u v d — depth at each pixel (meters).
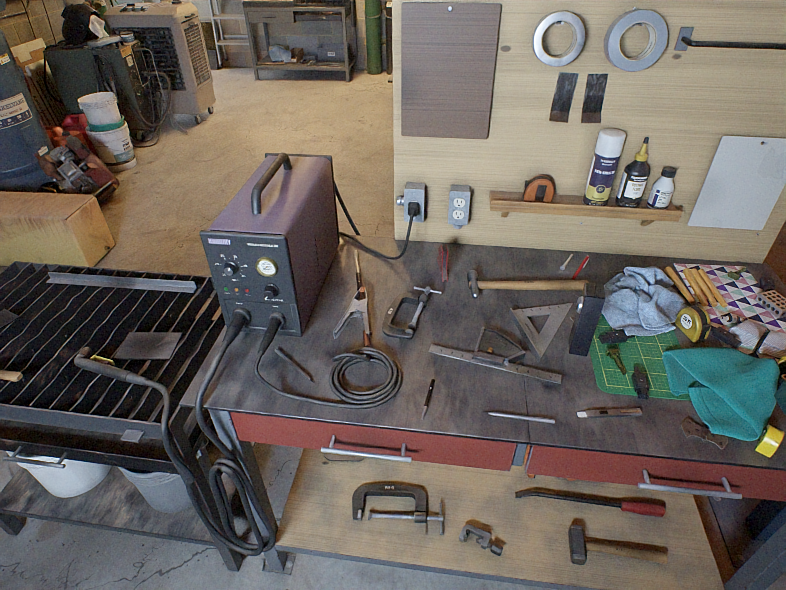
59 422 1.231
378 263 1.494
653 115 1.253
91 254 3.031
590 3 1.124
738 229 1.408
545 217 1.471
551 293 1.370
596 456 1.045
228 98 5.666
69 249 2.942
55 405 1.223
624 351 1.188
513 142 1.347
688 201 1.378
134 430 1.195
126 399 1.242
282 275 1.113
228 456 1.184
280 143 4.587
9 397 1.277
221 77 6.355
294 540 1.526
